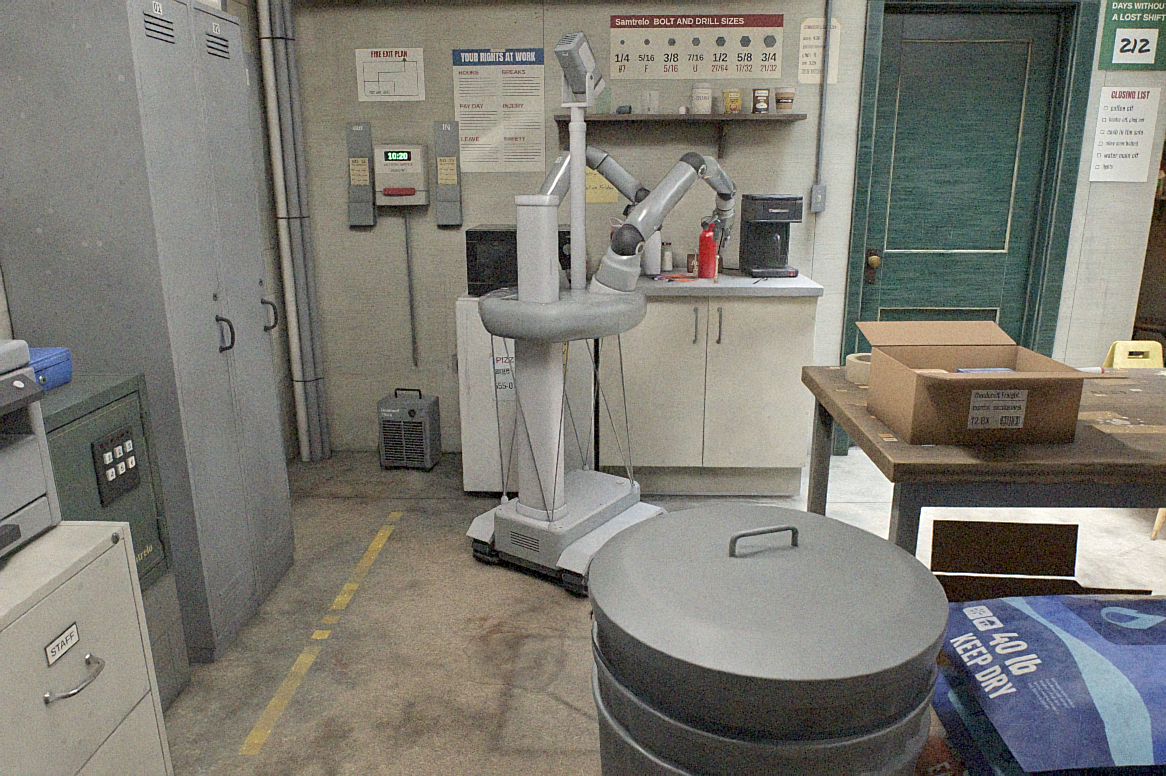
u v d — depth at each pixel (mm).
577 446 3344
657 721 1017
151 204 1952
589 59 2542
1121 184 3566
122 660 1507
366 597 2653
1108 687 1062
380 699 2137
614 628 1050
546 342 2467
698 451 3360
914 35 3536
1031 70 3554
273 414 2677
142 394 1959
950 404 1401
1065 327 3745
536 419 2619
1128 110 3480
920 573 1135
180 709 2092
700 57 3494
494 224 3487
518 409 2660
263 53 3414
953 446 1412
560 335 2442
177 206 2068
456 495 3484
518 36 3500
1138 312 5329
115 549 1488
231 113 2358
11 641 1220
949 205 3735
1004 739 1039
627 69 3518
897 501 1404
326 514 3295
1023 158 3654
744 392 3286
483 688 2183
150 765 1597
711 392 3291
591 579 1154
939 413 1405
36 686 1274
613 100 3556
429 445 3713
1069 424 1414
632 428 3344
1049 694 1072
